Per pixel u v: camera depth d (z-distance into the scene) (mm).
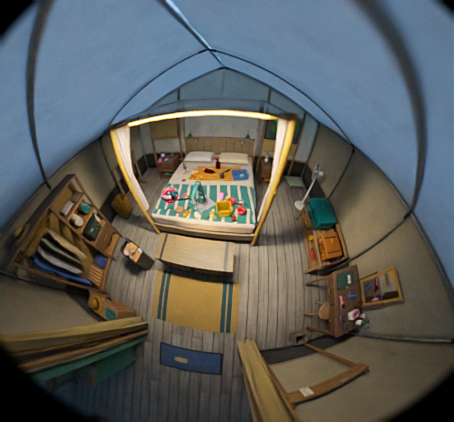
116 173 2207
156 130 2679
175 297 1324
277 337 848
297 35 170
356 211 1485
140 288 1262
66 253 502
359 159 1432
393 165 559
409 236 443
